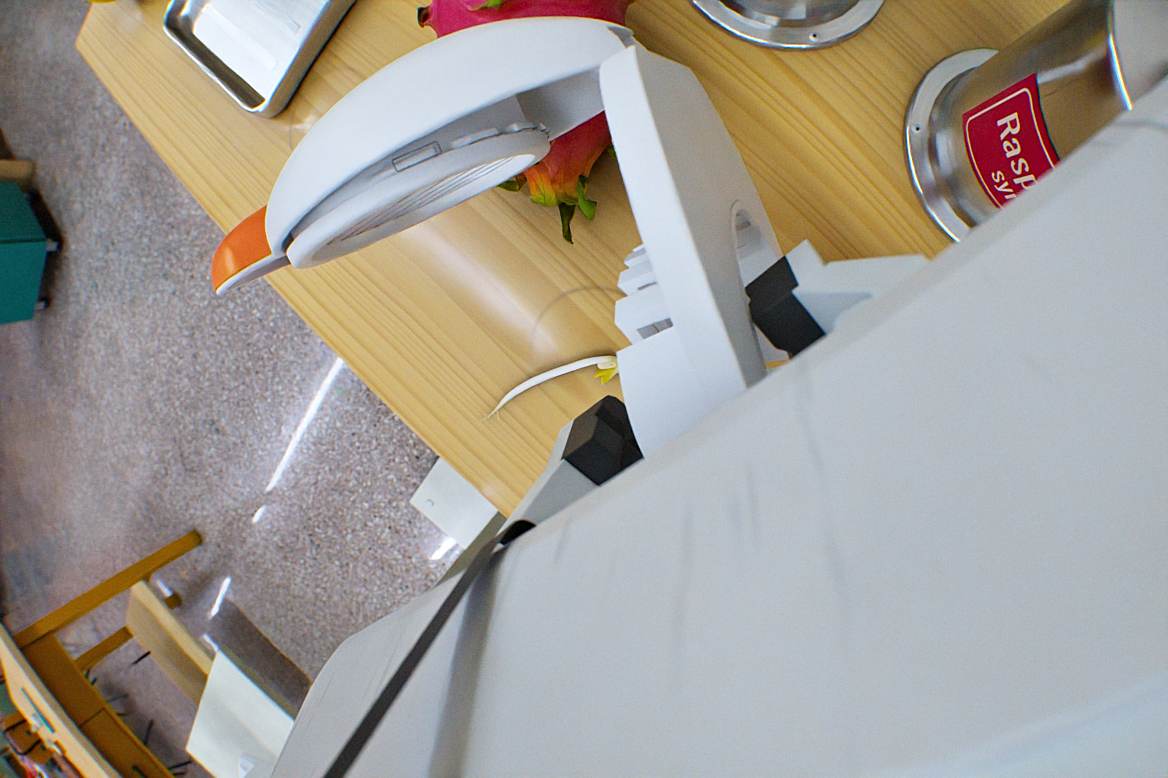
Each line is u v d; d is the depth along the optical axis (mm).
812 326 77
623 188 216
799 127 194
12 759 3964
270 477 1479
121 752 927
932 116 175
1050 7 150
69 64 1313
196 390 1474
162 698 2193
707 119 99
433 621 58
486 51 72
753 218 110
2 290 1314
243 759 424
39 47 1335
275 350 1358
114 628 2130
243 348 1384
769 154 200
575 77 119
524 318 239
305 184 81
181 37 226
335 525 1461
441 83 72
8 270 1297
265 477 1484
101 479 1771
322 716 79
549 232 227
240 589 1669
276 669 1753
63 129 1388
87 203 1429
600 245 224
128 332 1504
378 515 1413
